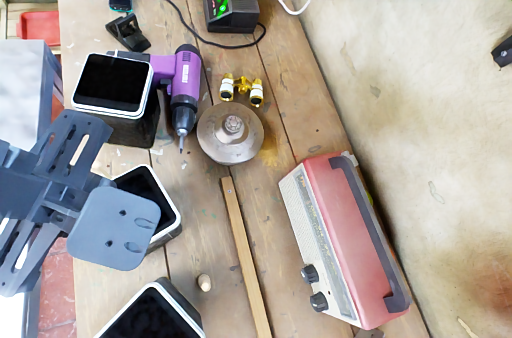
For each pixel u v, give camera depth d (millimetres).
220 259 464
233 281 455
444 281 450
